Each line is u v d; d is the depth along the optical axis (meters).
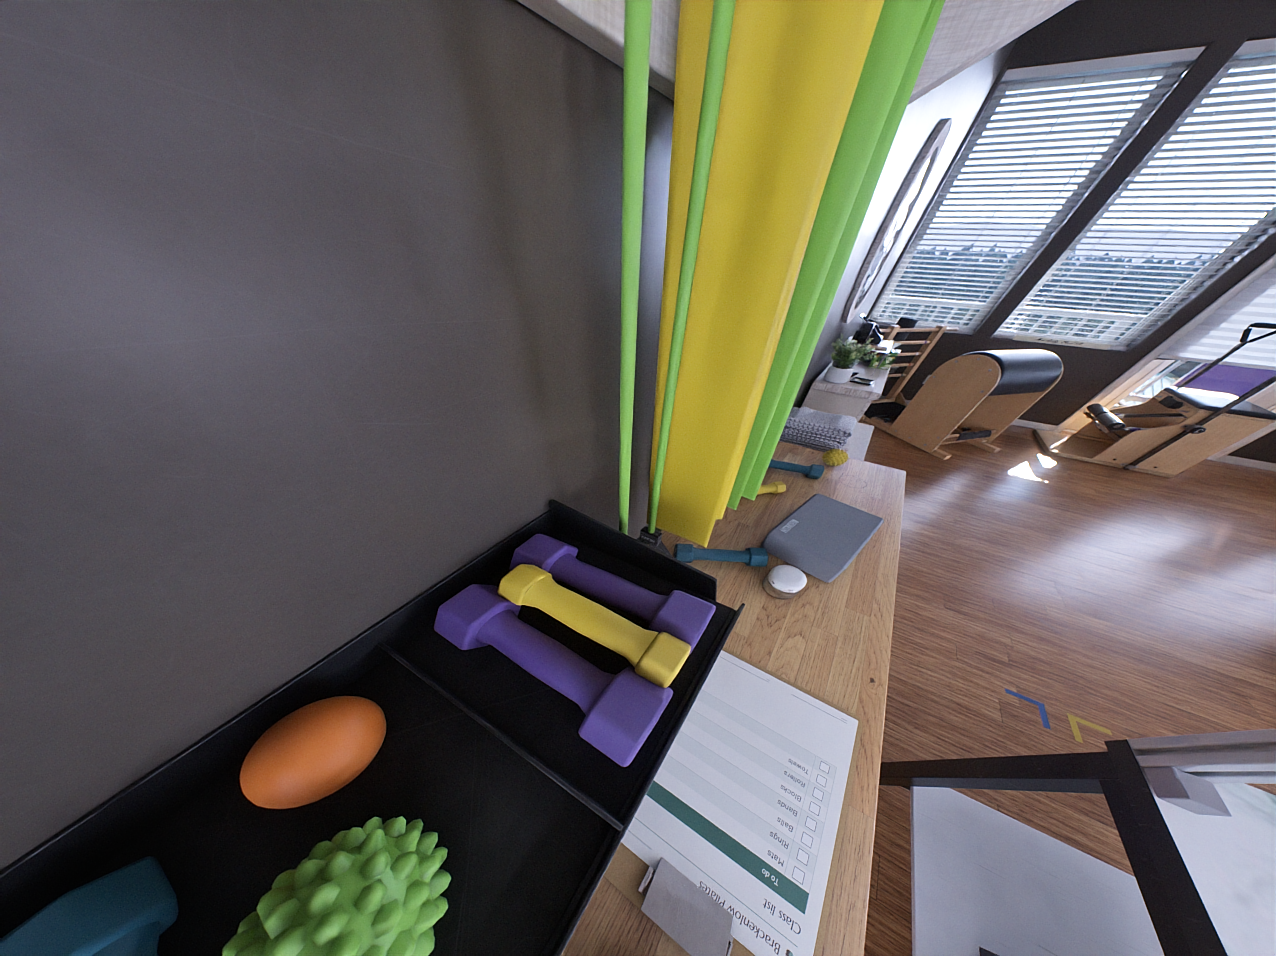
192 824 0.196
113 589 0.138
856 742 0.443
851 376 1.933
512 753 0.228
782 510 0.845
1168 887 0.380
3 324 0.096
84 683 0.145
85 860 0.174
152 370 0.120
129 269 0.107
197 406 0.133
